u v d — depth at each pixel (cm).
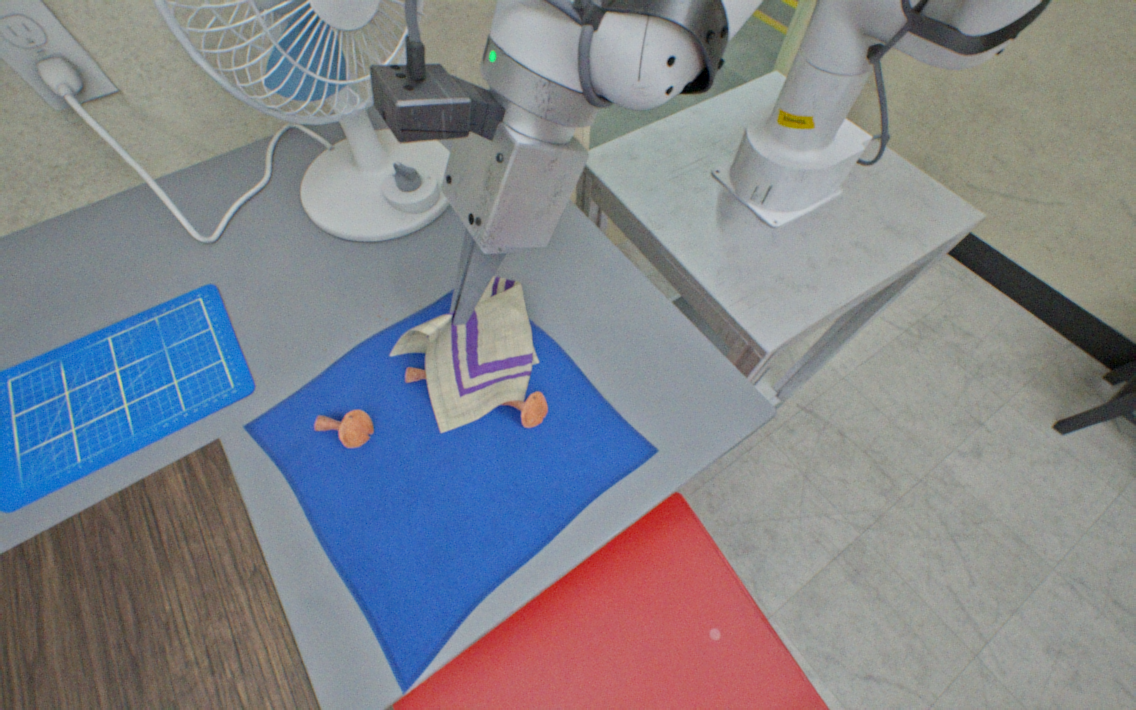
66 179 60.6
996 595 106.4
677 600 65.0
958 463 120.7
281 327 54.3
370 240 59.8
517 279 57.5
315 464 46.5
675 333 53.9
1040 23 110.2
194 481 45.6
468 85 27.8
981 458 121.3
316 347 53.0
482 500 44.8
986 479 118.8
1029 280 138.2
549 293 56.5
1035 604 105.5
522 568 42.2
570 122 28.1
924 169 146.3
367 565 42.1
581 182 70.7
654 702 60.6
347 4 40.7
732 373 51.4
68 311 55.3
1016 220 133.6
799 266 58.1
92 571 41.9
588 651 63.0
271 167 66.4
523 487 45.4
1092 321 130.9
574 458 46.7
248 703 37.3
